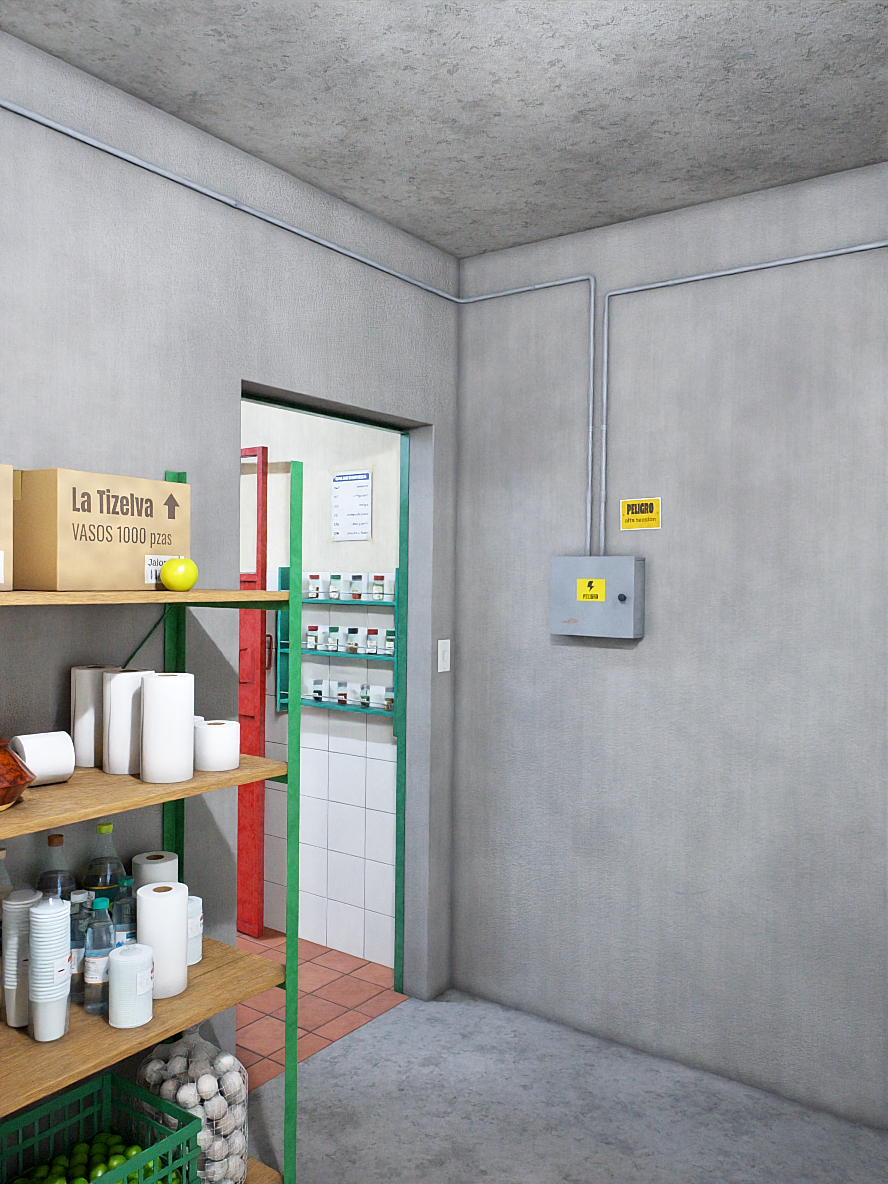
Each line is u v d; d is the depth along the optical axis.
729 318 2.846
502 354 3.323
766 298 2.780
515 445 3.294
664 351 2.968
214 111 2.353
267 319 2.657
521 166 2.646
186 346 2.428
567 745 3.182
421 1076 2.856
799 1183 2.371
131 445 2.298
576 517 3.156
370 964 3.678
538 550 3.243
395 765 3.619
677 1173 2.405
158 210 2.348
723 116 2.346
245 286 2.588
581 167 2.647
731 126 2.397
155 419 2.354
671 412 2.956
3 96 2.017
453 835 3.464
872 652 2.616
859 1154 2.495
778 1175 2.402
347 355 2.937
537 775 3.252
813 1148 2.518
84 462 2.194
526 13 1.928
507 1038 3.098
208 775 2.018
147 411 2.334
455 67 2.135
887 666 2.594
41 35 2.029
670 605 2.963
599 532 3.106
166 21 1.971
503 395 3.322
